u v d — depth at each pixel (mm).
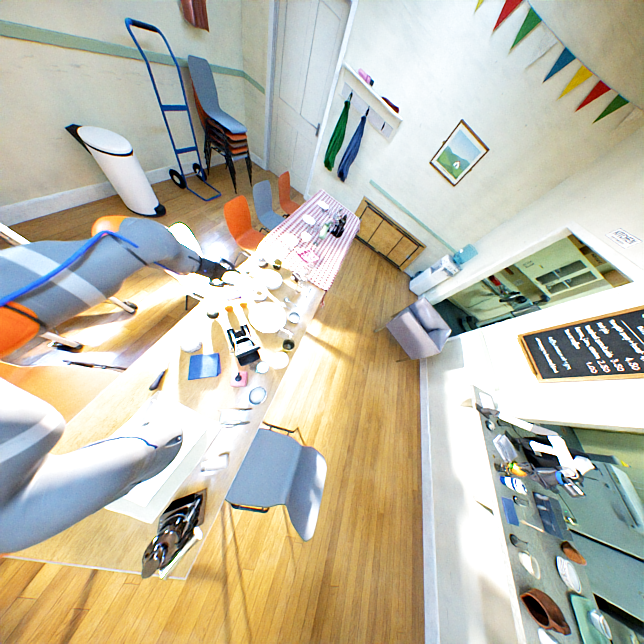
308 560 1246
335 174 2917
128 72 1449
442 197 2708
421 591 1474
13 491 308
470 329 3939
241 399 908
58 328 1184
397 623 1316
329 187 3104
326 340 2159
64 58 1173
